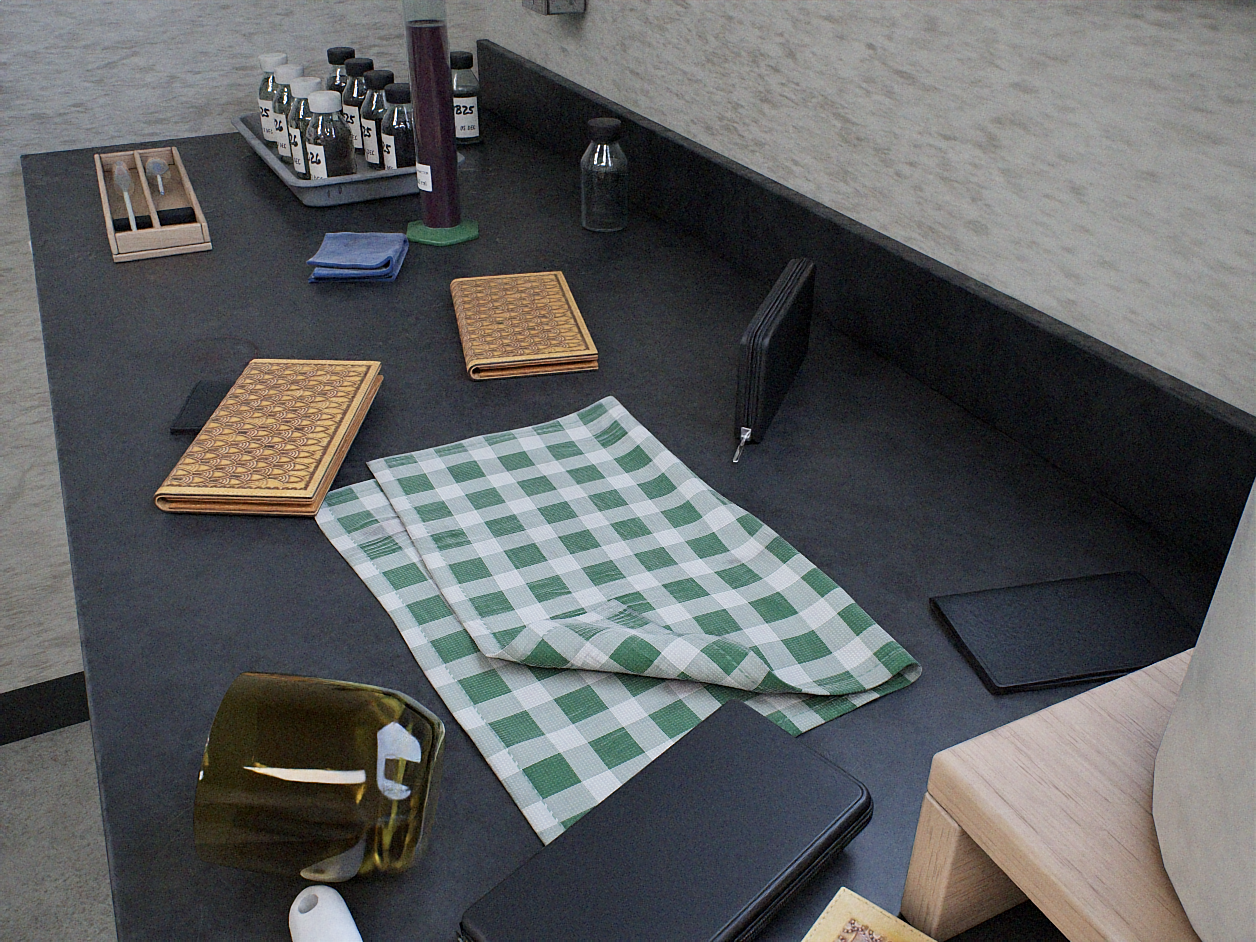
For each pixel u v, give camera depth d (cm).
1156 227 66.1
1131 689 43.4
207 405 80.6
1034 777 39.5
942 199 82.0
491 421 80.2
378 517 69.1
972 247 80.4
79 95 137.9
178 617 61.0
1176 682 43.7
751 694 55.9
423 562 65.3
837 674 56.8
